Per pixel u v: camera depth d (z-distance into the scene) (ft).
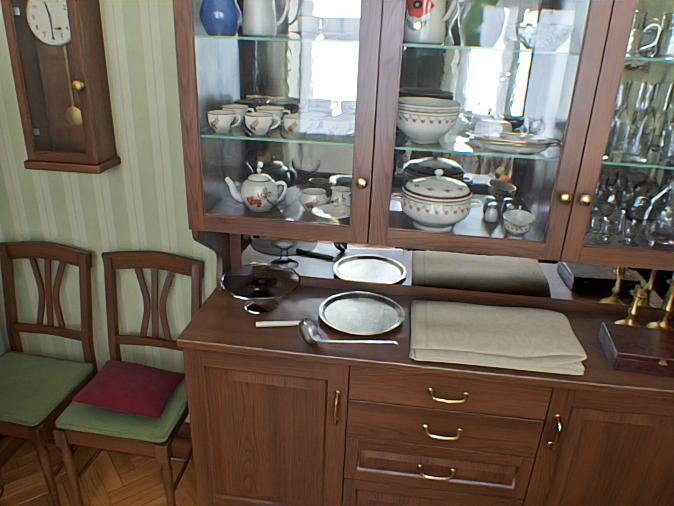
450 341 5.445
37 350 7.890
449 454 5.699
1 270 7.125
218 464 6.240
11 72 6.235
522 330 5.627
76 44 5.536
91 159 6.034
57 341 7.766
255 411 5.823
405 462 5.828
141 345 7.167
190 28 4.723
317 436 5.861
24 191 6.849
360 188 4.998
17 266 7.333
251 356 5.533
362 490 6.108
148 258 6.878
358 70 4.691
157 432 6.064
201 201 5.374
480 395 5.348
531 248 5.109
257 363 5.558
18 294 7.524
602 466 5.506
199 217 5.448
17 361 7.168
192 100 4.979
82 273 6.930
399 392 5.463
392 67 4.631
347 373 5.455
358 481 6.026
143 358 7.668
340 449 5.871
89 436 6.171
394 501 6.087
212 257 6.859
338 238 5.336
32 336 7.796
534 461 5.606
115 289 7.047
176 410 6.424
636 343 5.388
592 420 5.297
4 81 6.291
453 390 5.367
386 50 4.582
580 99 4.525
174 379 6.745
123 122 6.300
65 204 6.843
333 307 6.261
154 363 7.676
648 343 5.394
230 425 5.953
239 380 5.685
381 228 5.232
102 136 6.116
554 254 5.101
